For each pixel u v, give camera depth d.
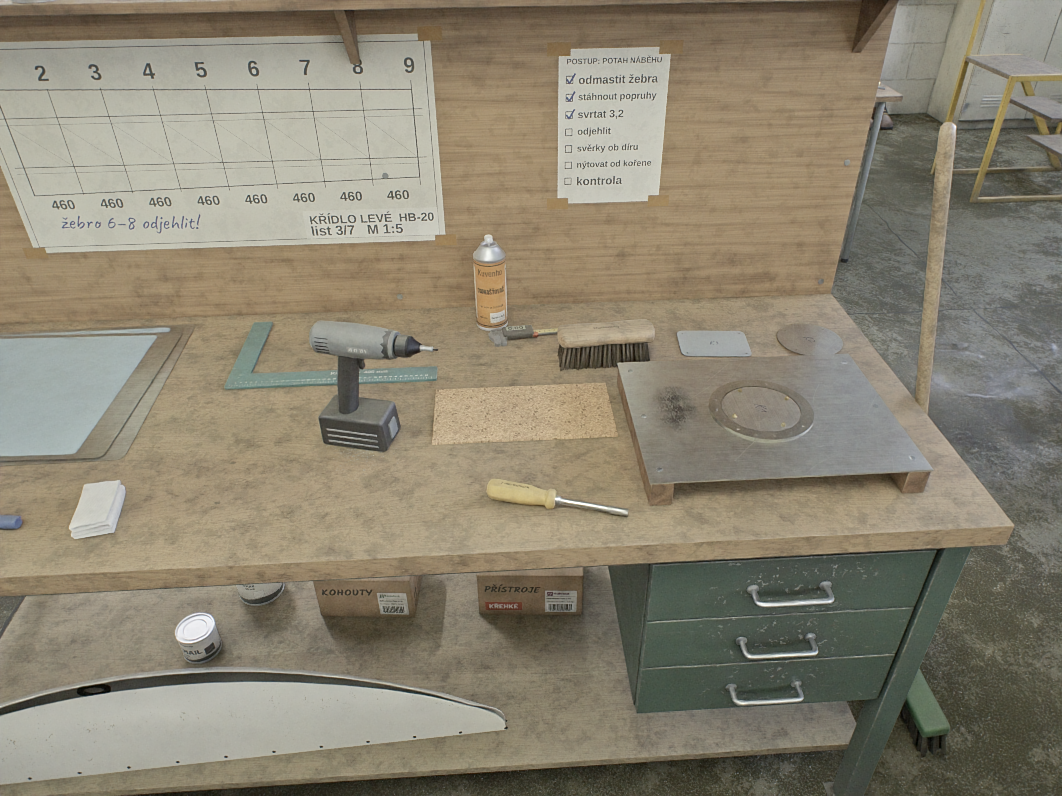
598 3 1.304
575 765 1.621
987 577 2.228
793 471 1.215
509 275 1.720
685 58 1.485
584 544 1.158
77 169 1.533
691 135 1.569
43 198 1.561
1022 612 2.126
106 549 1.157
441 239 1.661
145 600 1.965
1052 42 5.331
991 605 2.146
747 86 1.522
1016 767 1.771
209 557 1.143
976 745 1.815
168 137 1.509
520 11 1.422
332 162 1.555
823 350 1.588
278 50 1.433
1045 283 3.697
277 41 1.425
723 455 1.248
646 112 1.537
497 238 1.669
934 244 1.263
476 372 1.537
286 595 1.975
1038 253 3.965
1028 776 1.754
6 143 1.497
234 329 1.682
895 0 1.352
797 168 1.622
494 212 1.636
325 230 1.635
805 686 1.445
